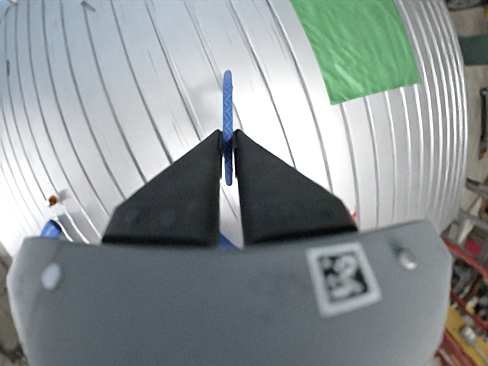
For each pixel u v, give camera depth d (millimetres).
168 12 175
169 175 61
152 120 239
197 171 65
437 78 241
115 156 241
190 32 193
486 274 410
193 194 54
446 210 405
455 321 388
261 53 216
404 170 312
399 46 215
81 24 146
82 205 266
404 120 272
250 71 225
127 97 214
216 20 191
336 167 290
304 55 221
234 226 306
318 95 245
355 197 331
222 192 282
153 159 252
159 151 249
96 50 175
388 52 220
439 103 264
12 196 219
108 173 249
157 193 53
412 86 247
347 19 198
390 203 337
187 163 69
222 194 283
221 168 93
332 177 295
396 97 254
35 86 165
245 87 232
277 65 225
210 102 235
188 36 195
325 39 212
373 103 256
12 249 268
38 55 139
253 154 77
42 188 233
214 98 233
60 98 187
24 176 214
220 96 233
